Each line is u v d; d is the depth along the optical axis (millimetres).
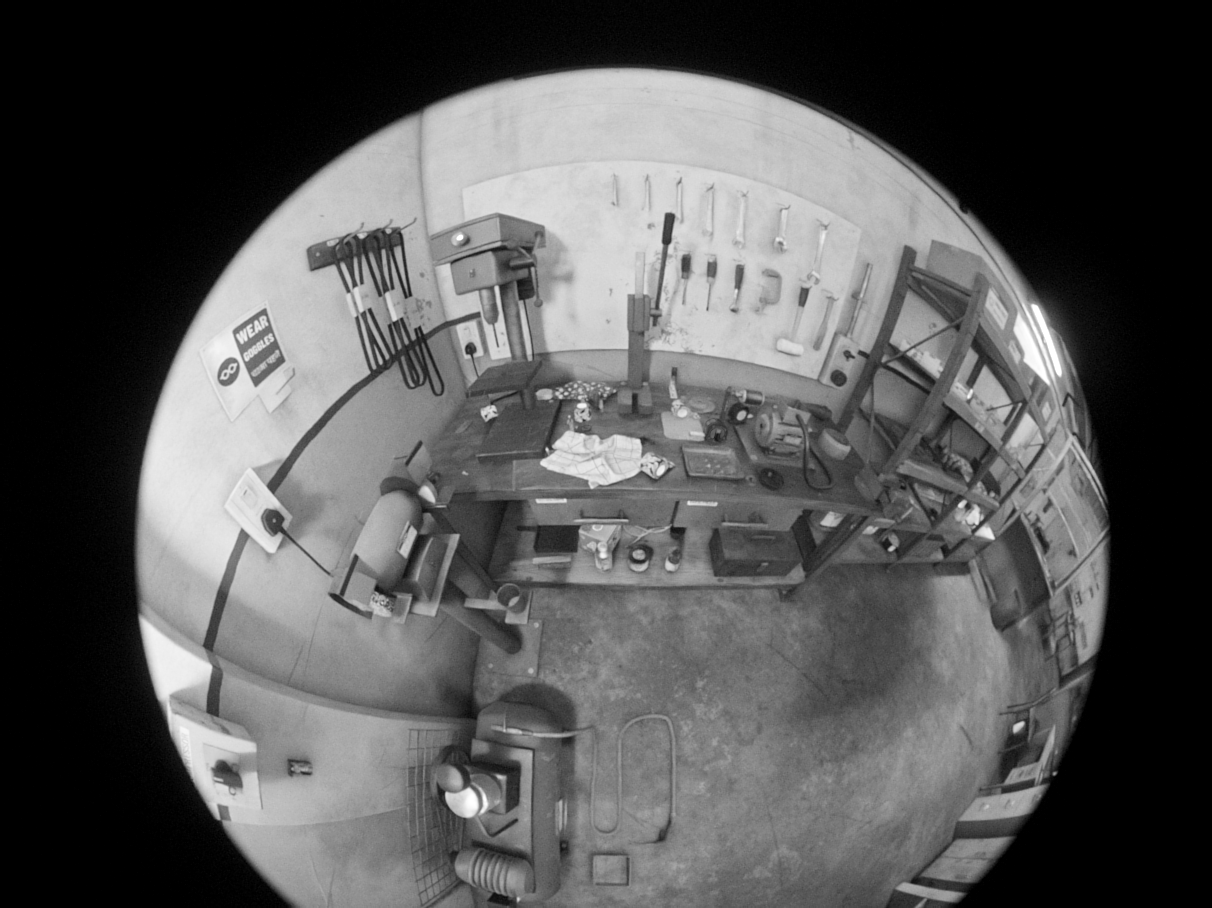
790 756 997
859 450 1250
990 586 1393
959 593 1400
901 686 1091
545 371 1034
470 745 887
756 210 370
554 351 956
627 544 1422
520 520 1502
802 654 1287
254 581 219
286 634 294
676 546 1419
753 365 966
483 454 760
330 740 281
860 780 831
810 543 1681
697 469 765
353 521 542
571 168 275
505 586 753
